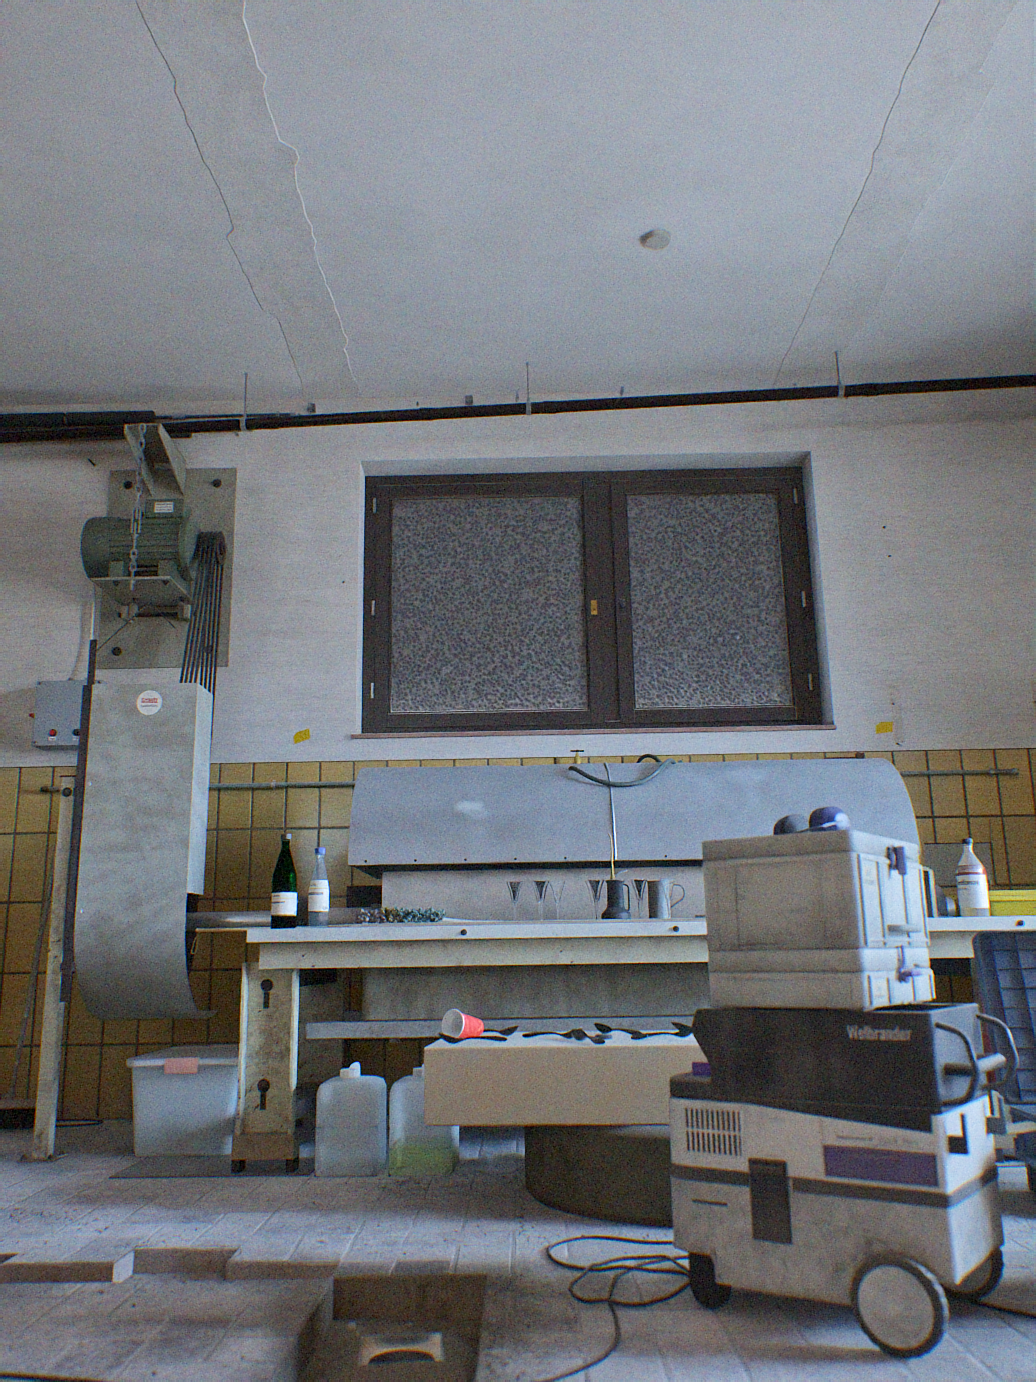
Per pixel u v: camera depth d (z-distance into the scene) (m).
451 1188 3.138
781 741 4.975
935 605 5.110
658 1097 2.758
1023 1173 3.215
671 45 3.334
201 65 3.376
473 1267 2.337
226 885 4.853
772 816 3.868
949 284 4.556
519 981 3.670
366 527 5.425
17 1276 2.417
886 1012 1.918
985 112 3.621
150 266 4.351
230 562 5.202
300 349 4.956
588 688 5.214
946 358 5.126
